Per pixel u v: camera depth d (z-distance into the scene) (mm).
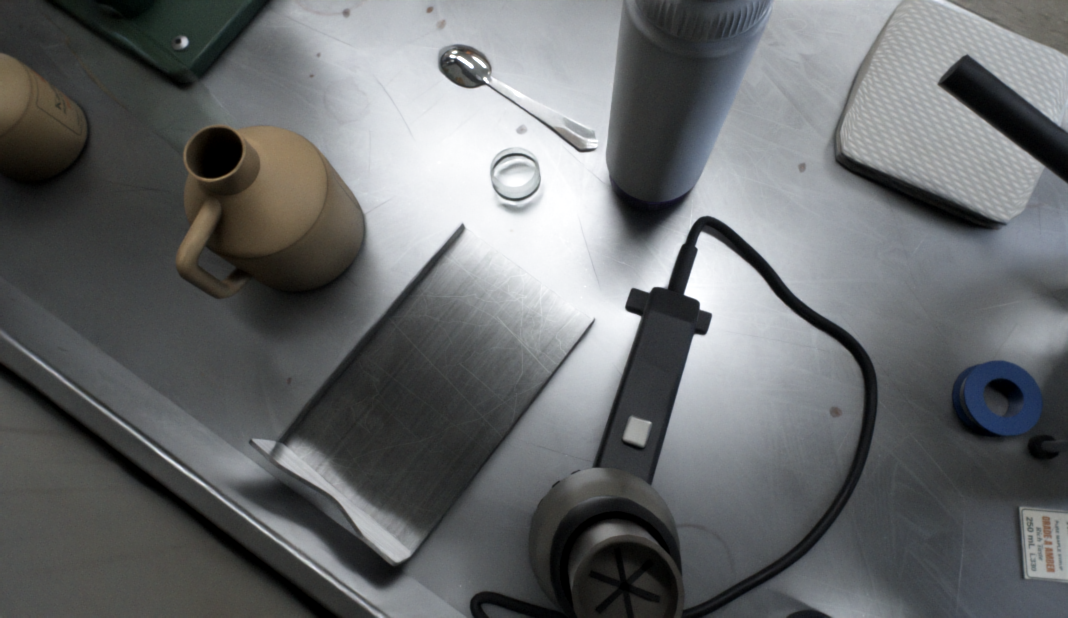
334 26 561
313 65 553
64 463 343
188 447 410
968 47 529
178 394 488
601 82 543
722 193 517
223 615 301
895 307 491
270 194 410
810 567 449
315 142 535
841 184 516
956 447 466
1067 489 458
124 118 544
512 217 516
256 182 404
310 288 497
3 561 241
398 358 488
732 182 519
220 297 445
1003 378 461
